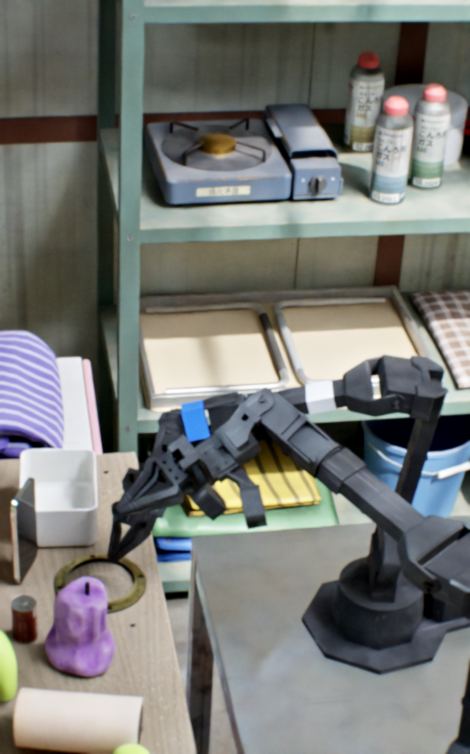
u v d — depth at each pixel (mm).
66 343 3389
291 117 2953
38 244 3239
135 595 2114
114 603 2095
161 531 3211
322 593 2309
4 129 3076
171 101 3109
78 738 1825
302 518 3273
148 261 3309
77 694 1856
